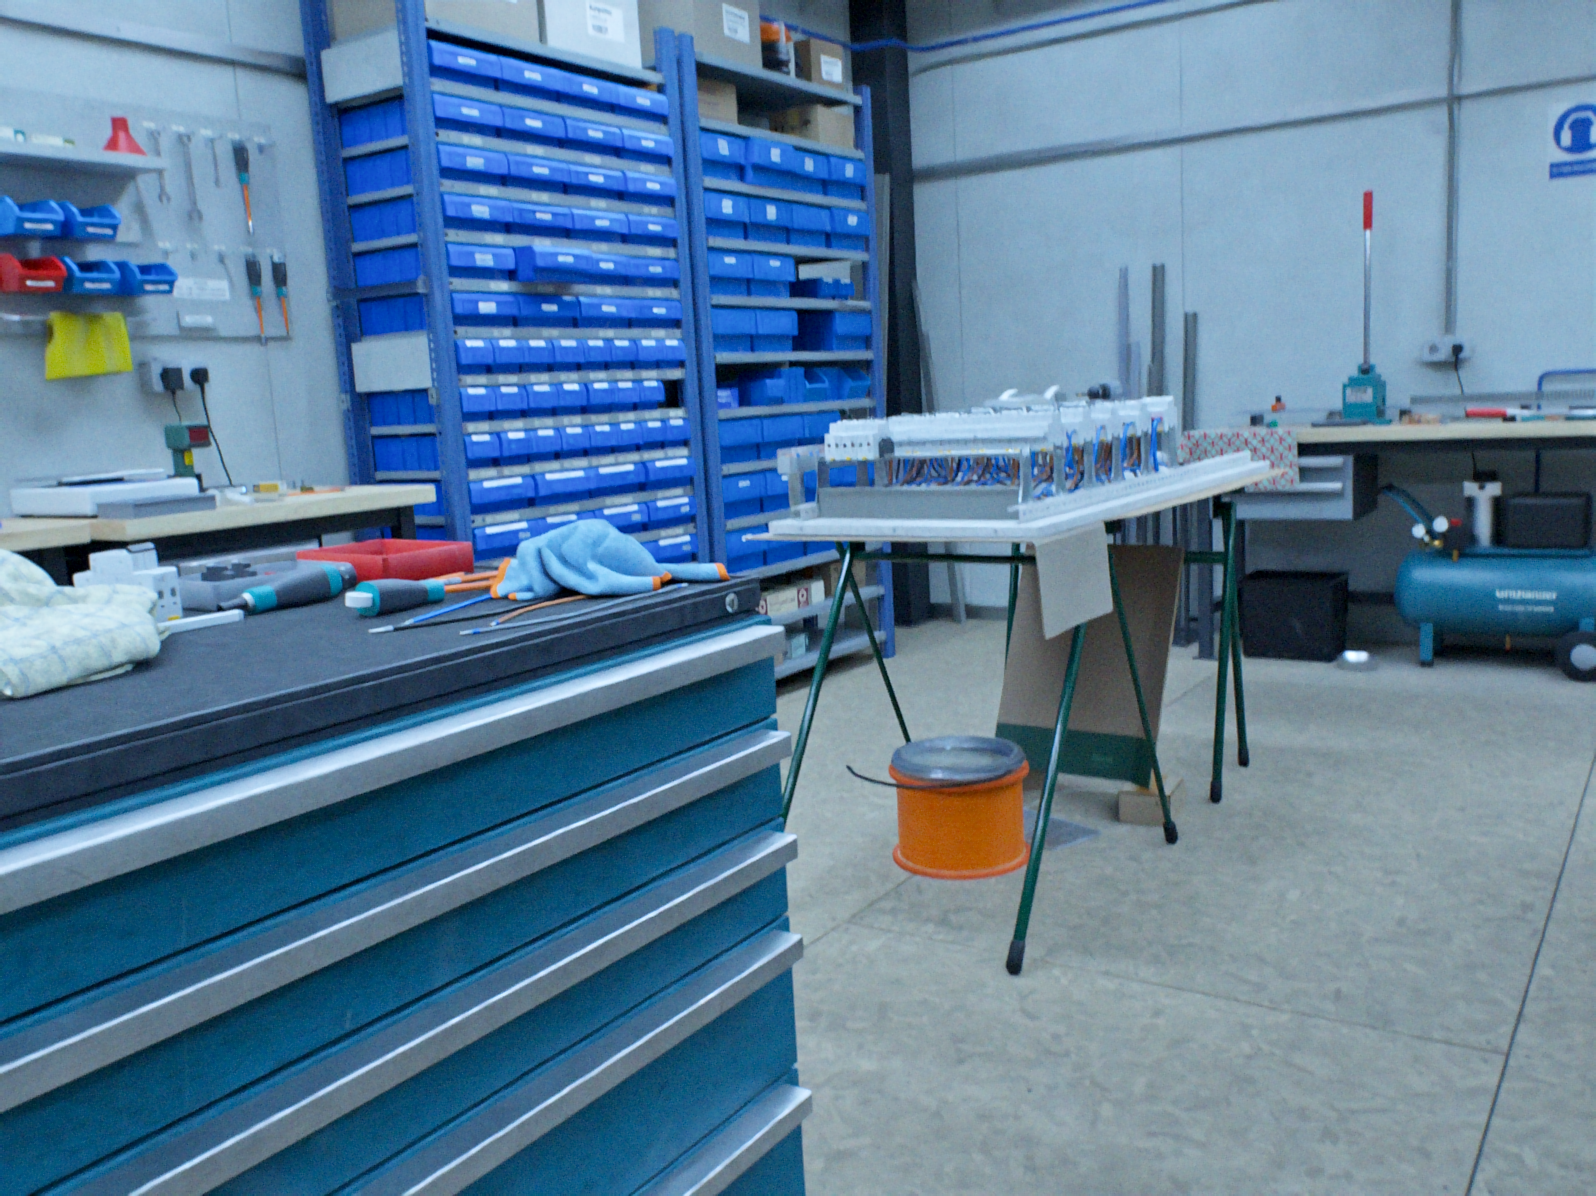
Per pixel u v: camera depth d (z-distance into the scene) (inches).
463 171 138.31
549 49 147.10
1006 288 230.93
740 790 52.00
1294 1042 86.07
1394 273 197.26
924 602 245.17
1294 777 141.03
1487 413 173.82
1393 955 97.79
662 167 163.54
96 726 33.50
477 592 53.88
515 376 144.89
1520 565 179.32
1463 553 184.63
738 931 52.27
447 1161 38.92
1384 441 181.95
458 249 137.28
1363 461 189.58
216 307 134.29
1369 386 192.96
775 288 185.75
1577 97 181.49
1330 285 202.33
